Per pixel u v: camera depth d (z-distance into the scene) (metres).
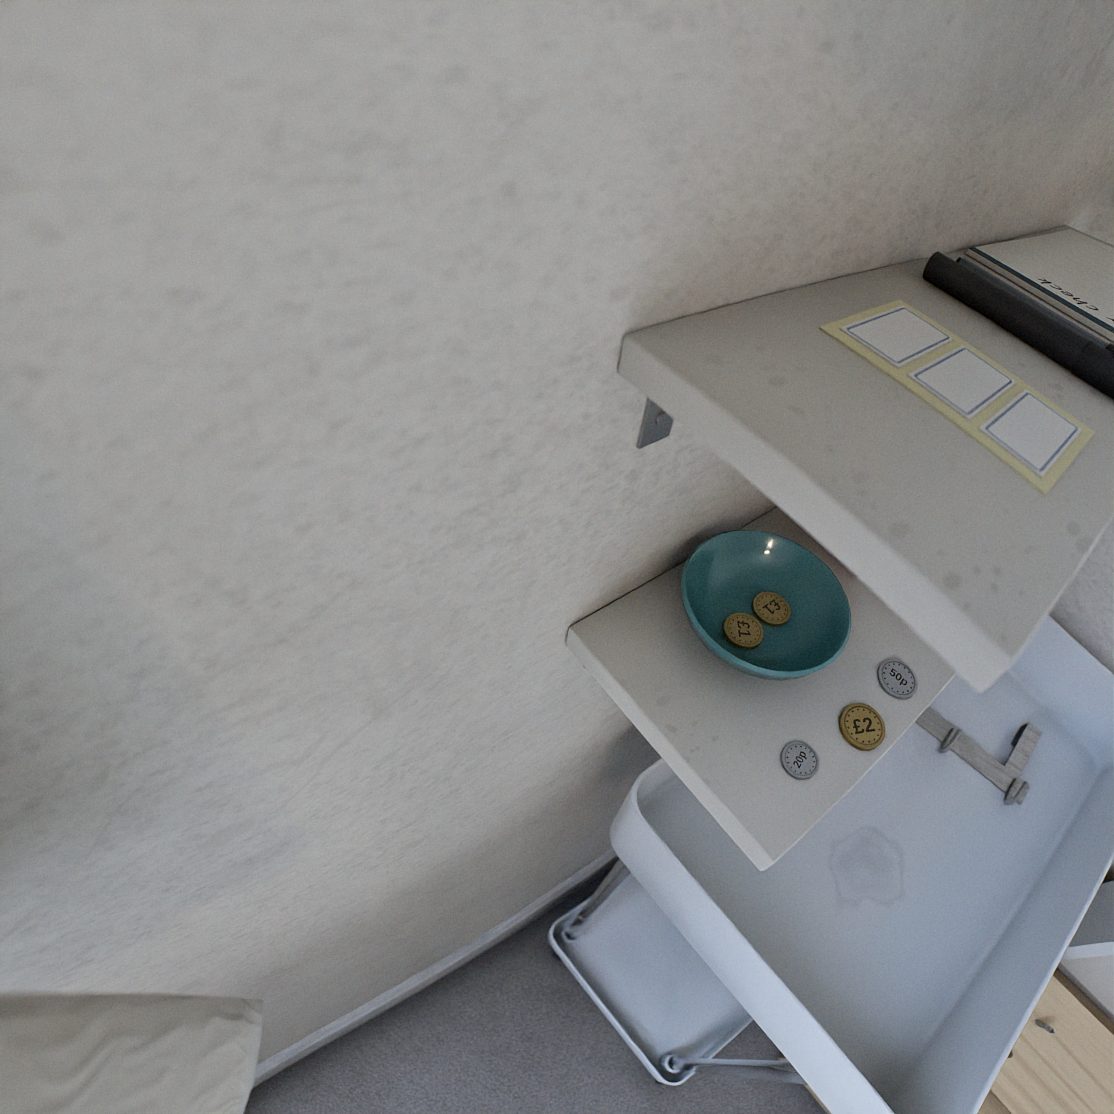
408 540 0.236
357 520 0.213
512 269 0.181
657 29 0.148
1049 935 0.453
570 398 0.237
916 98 0.229
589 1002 1.055
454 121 0.139
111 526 0.155
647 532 0.347
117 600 0.171
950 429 0.213
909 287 0.295
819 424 0.204
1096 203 0.478
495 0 0.121
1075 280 0.344
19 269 0.103
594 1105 0.931
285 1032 0.756
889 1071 0.447
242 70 0.104
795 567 0.381
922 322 0.265
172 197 0.113
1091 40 0.283
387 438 0.197
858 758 0.322
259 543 0.193
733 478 0.368
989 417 0.221
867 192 0.256
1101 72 0.314
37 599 0.152
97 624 0.171
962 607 0.158
